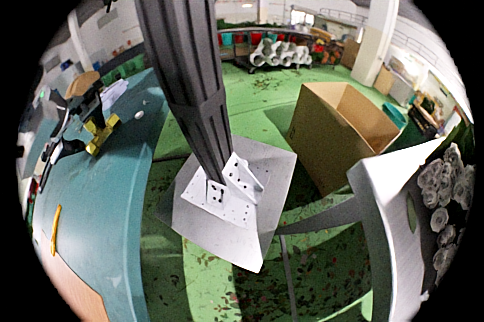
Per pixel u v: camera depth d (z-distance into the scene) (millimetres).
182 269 617
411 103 2412
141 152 150
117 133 177
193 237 350
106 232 87
